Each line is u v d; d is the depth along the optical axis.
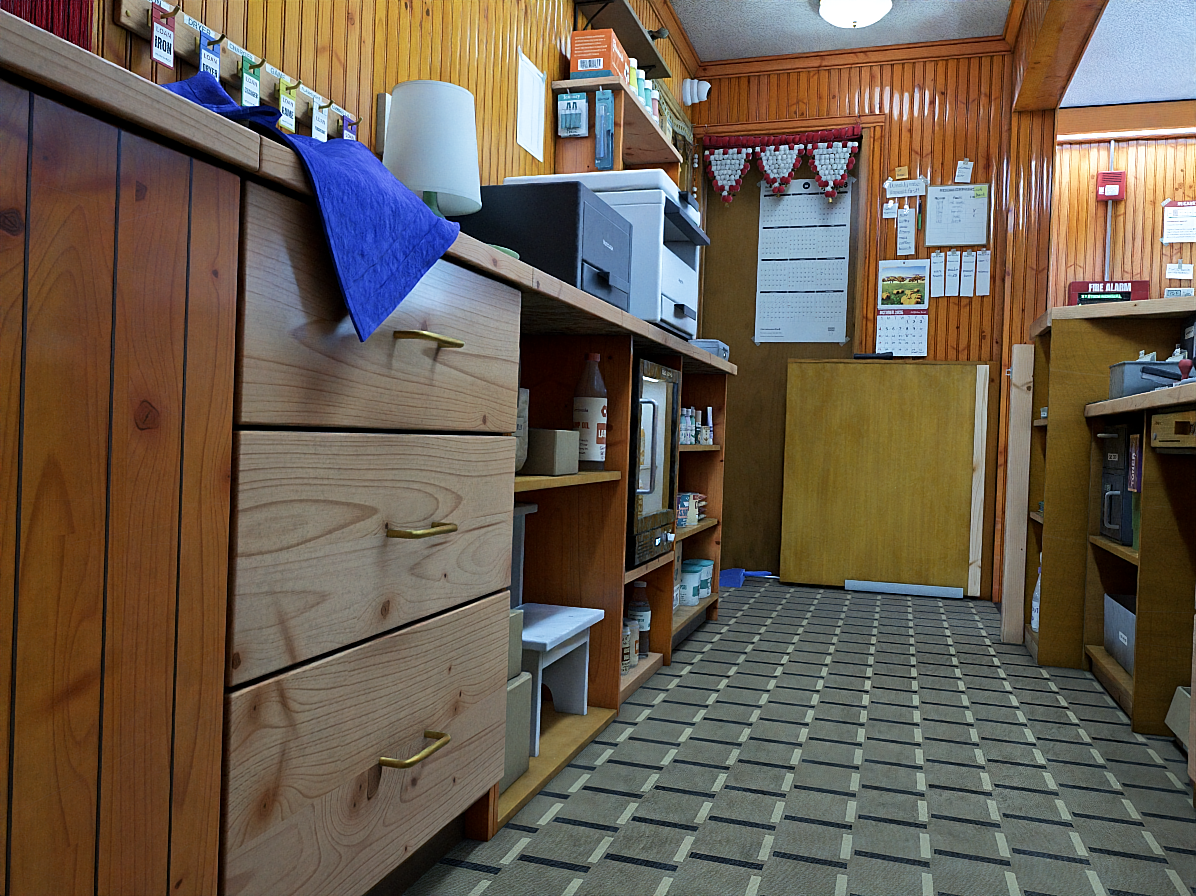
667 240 2.532
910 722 2.162
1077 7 2.930
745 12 3.791
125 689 0.728
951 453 3.932
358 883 1.063
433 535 1.123
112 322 0.702
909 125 4.068
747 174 4.371
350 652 1.030
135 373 0.726
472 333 1.290
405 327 1.116
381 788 1.104
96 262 0.687
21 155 0.626
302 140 1.145
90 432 0.687
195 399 0.788
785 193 4.313
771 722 2.123
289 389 0.909
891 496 3.994
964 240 3.992
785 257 4.314
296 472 0.925
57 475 0.662
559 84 2.652
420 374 1.155
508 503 1.432
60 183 0.655
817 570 4.074
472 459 1.305
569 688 2.075
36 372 0.643
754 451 4.359
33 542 0.646
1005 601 3.090
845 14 3.566
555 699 2.085
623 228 2.032
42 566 0.653
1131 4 3.727
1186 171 4.842
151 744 0.756
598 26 2.976
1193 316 2.570
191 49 1.313
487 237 1.807
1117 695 2.397
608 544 2.125
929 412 3.954
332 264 0.969
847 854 1.457
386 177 1.069
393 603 1.114
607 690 2.125
